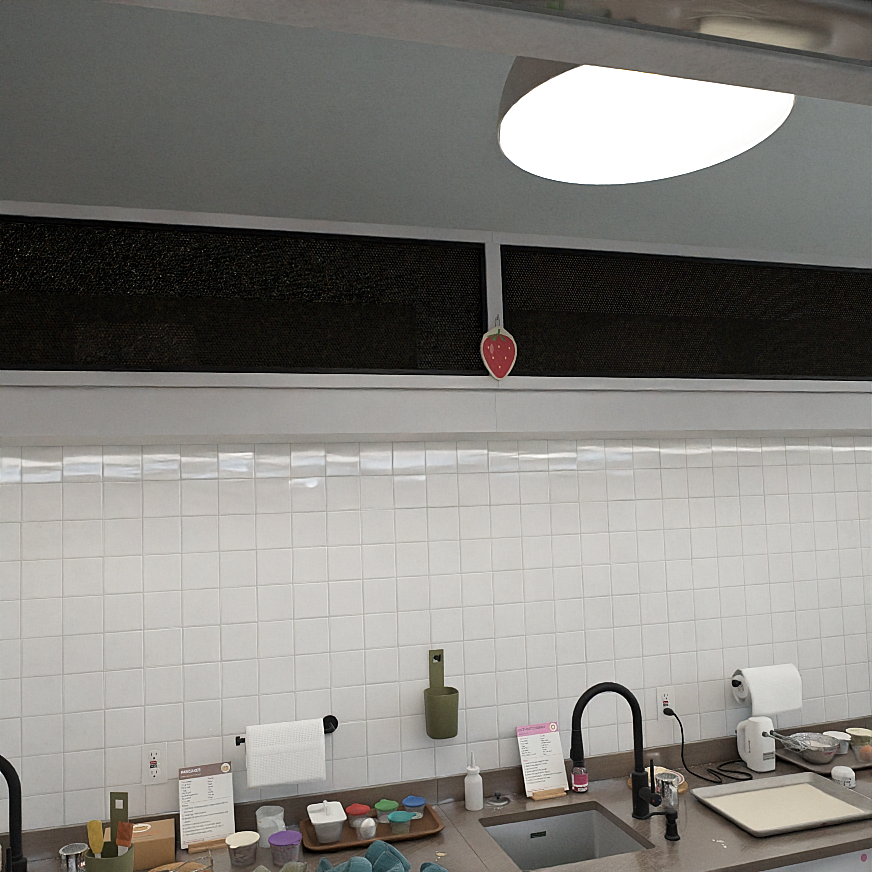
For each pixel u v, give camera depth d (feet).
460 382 6.162
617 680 8.742
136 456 7.522
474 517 8.423
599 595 8.760
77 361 5.414
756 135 3.757
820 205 10.053
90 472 7.397
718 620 9.160
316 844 7.120
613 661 8.746
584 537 8.764
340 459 8.069
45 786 7.083
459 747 8.183
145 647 7.412
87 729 7.218
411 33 1.123
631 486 8.976
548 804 7.913
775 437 9.579
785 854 6.642
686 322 6.820
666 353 6.724
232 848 6.894
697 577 9.126
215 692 7.556
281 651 7.758
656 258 6.747
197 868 6.673
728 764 8.863
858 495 9.865
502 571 8.464
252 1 1.037
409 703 8.072
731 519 9.314
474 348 6.238
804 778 8.265
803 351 7.129
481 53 8.873
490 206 8.756
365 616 8.016
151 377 5.523
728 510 9.312
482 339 6.192
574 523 8.743
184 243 5.676
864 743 9.063
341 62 8.401
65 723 7.170
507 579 8.473
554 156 4.129
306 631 7.840
